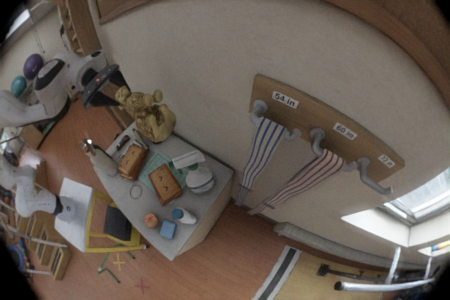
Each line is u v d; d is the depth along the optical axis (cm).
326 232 69.7
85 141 39.0
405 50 5.5
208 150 67.2
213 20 20.1
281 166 43.9
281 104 25.4
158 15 23.0
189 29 23.8
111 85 65.0
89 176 126.4
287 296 69.9
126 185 55.3
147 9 22.1
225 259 96.9
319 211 52.8
